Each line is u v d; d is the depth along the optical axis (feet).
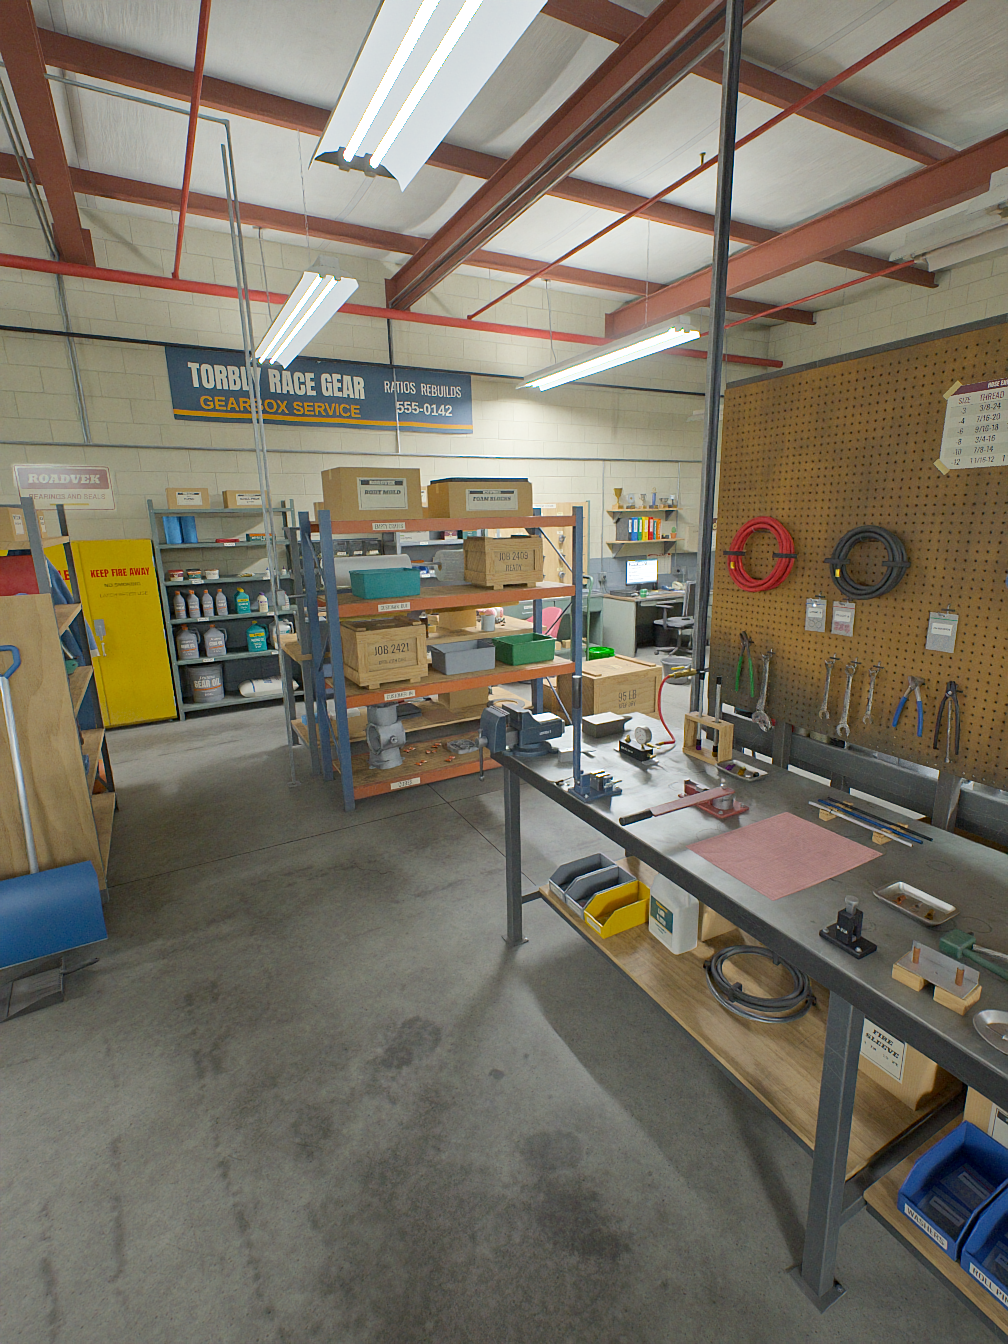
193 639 19.273
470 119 13.526
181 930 9.480
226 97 12.473
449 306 22.346
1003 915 4.682
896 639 6.531
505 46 5.357
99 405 18.194
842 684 7.116
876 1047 5.836
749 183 16.382
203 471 19.733
